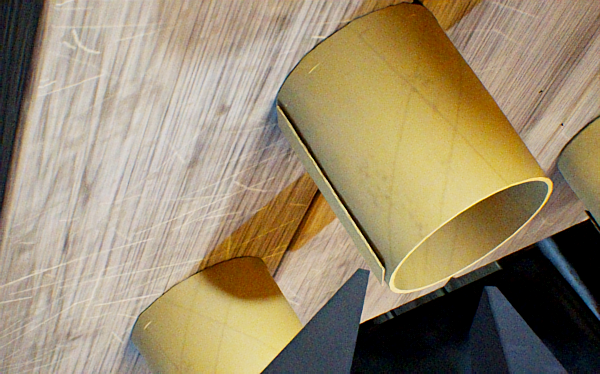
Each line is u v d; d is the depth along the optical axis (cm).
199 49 34.8
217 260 46.7
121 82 34.1
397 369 107.8
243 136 40.1
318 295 55.3
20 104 33.1
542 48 46.5
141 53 33.5
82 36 31.6
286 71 38.2
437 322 111.0
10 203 36.3
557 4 44.2
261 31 35.7
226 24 34.5
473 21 41.9
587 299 144.5
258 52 36.5
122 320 46.7
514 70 46.8
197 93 36.6
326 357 17.1
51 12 30.3
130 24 32.2
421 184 36.2
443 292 172.3
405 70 37.2
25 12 31.1
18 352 44.3
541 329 112.8
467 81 37.8
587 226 145.8
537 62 47.3
